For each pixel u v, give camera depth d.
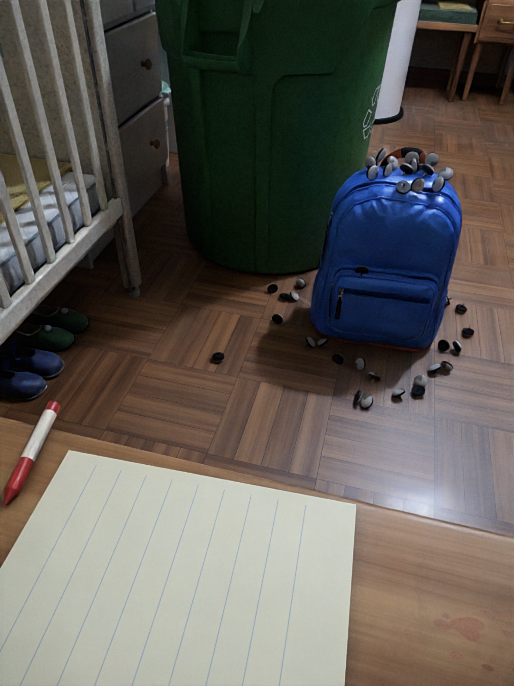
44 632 0.274
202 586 0.294
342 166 1.445
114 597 0.289
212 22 1.166
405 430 1.180
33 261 1.062
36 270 1.093
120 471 0.350
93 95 1.146
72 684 0.257
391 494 1.055
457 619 0.291
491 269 1.686
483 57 3.156
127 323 1.436
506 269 1.688
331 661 0.268
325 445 1.143
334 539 0.317
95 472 0.349
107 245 1.735
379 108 2.640
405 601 0.298
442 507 1.036
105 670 0.262
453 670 0.272
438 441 1.159
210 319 1.459
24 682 0.257
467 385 1.291
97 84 1.115
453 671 0.272
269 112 1.264
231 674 0.262
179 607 0.286
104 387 1.255
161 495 0.337
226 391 1.256
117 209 1.291
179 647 0.271
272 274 1.628
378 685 0.266
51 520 0.322
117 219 1.329
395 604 0.296
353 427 1.183
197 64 1.153
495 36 2.718
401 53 2.496
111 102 1.171
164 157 1.962
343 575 0.301
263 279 1.611
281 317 1.432
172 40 1.276
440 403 1.244
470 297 1.568
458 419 1.208
